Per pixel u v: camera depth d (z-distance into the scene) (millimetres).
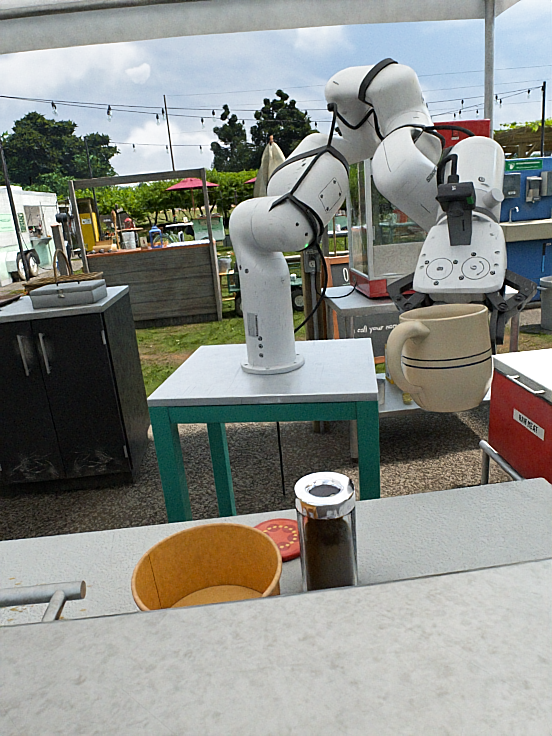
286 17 2503
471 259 576
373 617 273
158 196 21267
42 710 233
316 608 283
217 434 1234
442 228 615
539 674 229
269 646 260
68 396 2278
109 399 2297
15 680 251
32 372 2232
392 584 295
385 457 2535
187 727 221
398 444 2655
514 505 553
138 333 5789
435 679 233
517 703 217
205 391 896
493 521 530
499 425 2010
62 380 2254
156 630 277
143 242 5823
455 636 255
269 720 221
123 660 259
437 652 247
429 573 466
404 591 289
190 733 218
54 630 282
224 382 934
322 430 2855
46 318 2178
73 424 2319
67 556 535
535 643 246
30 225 17049
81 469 2388
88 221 22597
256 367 971
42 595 325
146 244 5830
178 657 258
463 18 2559
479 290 561
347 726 215
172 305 5978
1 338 2177
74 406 2294
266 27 2510
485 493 581
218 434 1234
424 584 293
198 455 2734
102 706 234
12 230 13237
